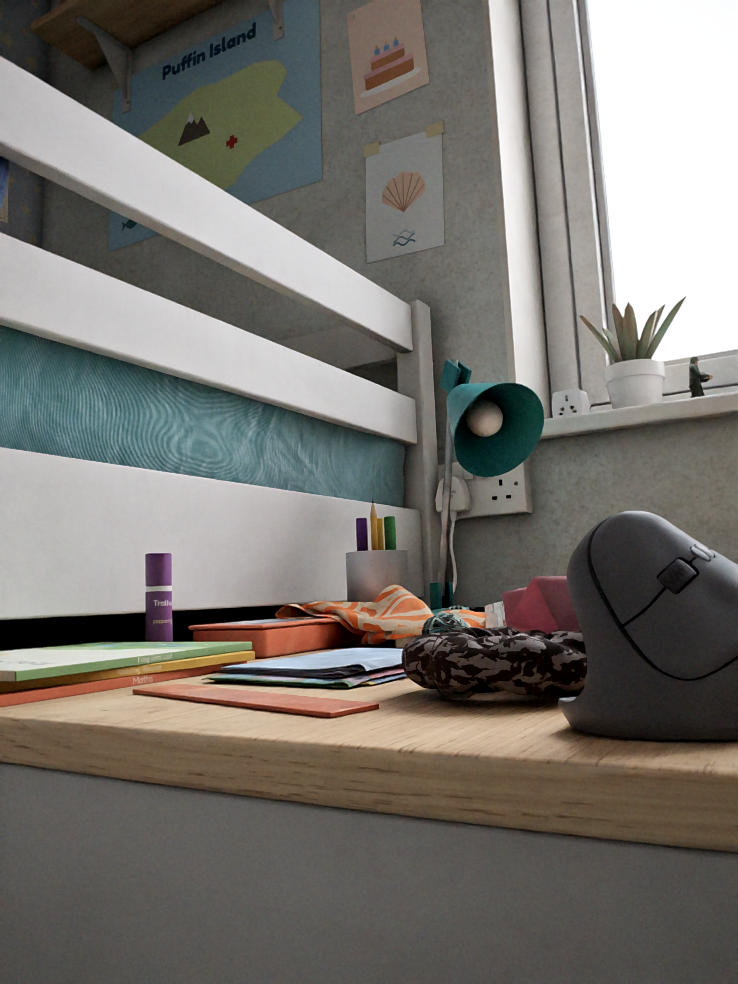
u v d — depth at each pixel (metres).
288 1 1.515
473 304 1.257
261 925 0.284
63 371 0.674
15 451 0.605
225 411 0.853
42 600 0.612
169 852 0.309
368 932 0.262
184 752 0.304
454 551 1.236
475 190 1.273
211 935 0.295
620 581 0.270
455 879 0.248
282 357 0.922
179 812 0.308
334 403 1.011
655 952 0.216
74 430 0.682
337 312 1.041
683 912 0.213
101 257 1.728
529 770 0.235
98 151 0.705
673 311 1.164
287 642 0.675
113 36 1.696
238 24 1.578
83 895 0.332
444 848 0.251
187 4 1.612
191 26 1.651
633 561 0.274
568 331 1.338
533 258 1.351
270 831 0.286
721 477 1.047
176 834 0.308
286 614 0.770
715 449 1.054
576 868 0.229
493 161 1.261
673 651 0.255
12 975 0.351
